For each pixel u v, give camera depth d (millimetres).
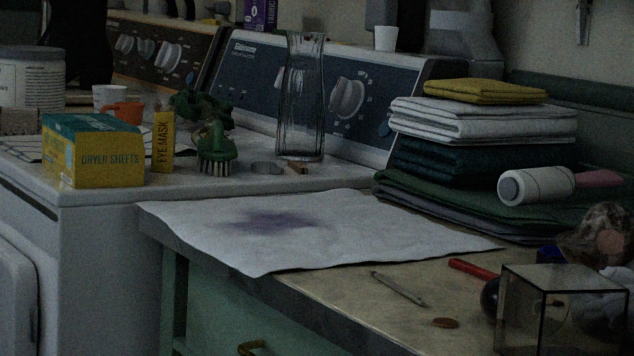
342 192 1505
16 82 1813
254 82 2041
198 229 1245
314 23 2202
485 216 1332
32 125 1749
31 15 3348
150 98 1995
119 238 1402
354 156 1719
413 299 1027
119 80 2552
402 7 1865
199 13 2648
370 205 1449
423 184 1445
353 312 984
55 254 1377
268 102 1978
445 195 1392
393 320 969
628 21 1505
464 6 1670
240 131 1970
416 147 1475
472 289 1086
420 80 1640
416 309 1006
